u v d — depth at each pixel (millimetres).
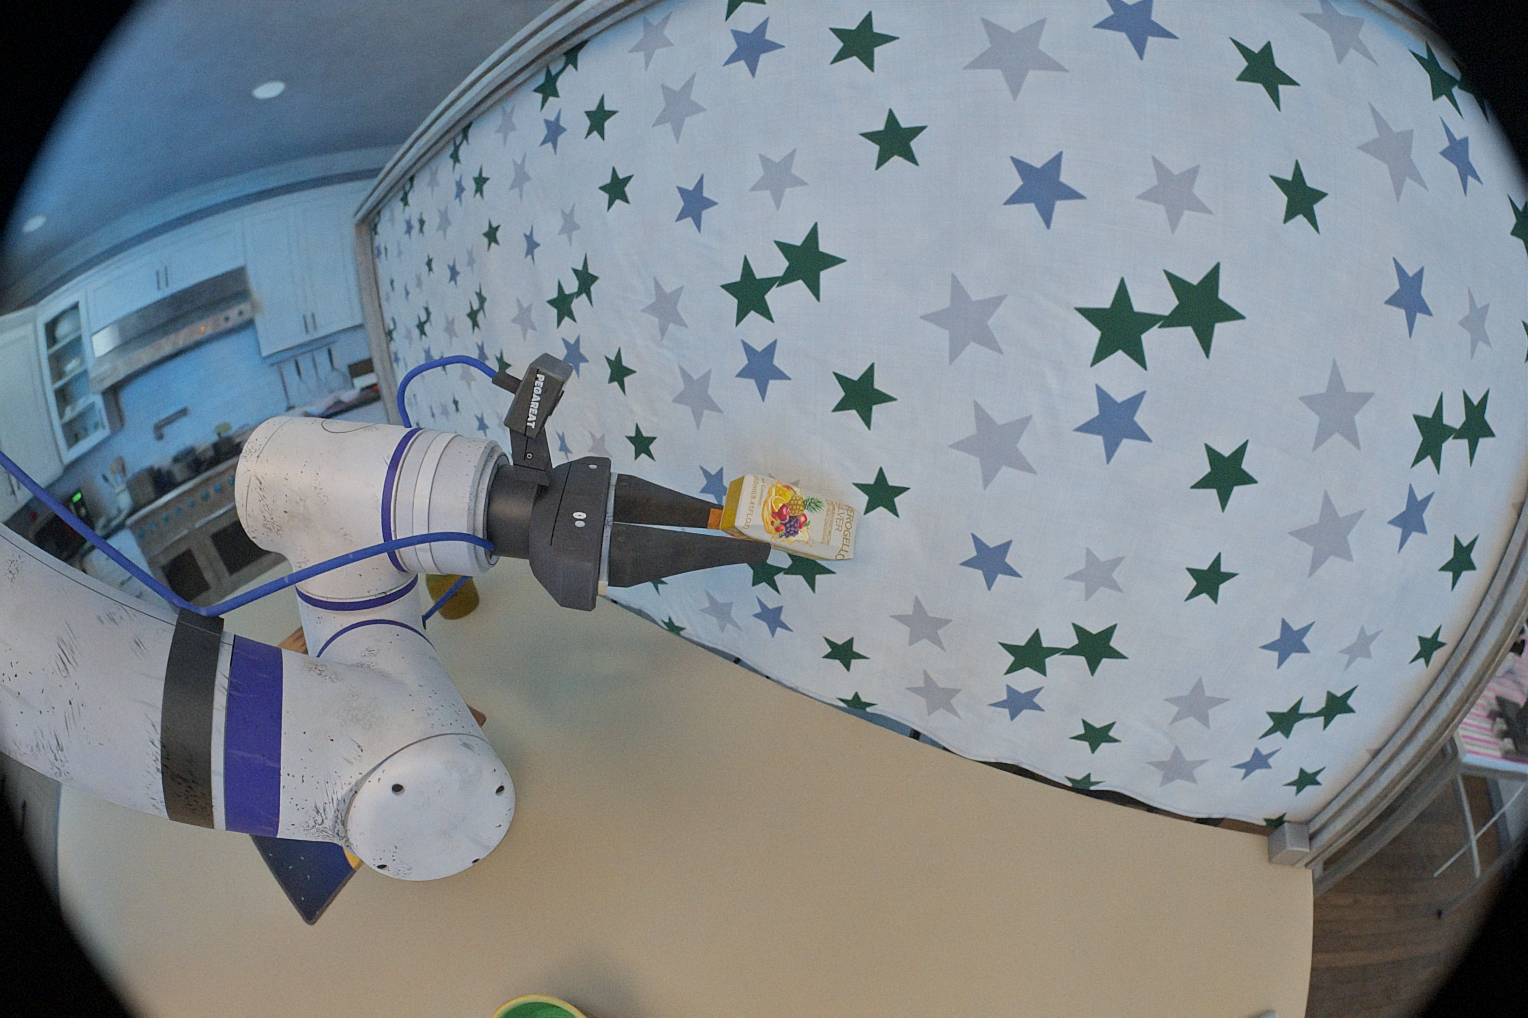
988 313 280
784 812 411
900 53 220
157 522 1152
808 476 412
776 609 508
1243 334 188
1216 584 256
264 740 107
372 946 218
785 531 333
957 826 382
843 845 377
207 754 80
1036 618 348
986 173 237
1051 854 336
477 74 342
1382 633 168
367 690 170
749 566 504
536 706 522
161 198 747
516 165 441
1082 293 237
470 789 177
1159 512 265
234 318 1420
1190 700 301
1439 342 85
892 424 358
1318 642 208
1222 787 293
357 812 132
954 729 448
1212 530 245
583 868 348
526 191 447
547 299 502
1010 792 406
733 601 555
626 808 411
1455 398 85
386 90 1340
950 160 246
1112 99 168
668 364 449
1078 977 221
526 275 516
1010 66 189
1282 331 172
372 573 240
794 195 306
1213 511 240
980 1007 222
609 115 345
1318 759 223
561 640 629
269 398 2039
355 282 2182
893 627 449
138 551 1053
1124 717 336
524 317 552
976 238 262
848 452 384
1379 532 157
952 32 195
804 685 543
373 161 2067
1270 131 117
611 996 242
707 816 408
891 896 327
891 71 230
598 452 576
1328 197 112
